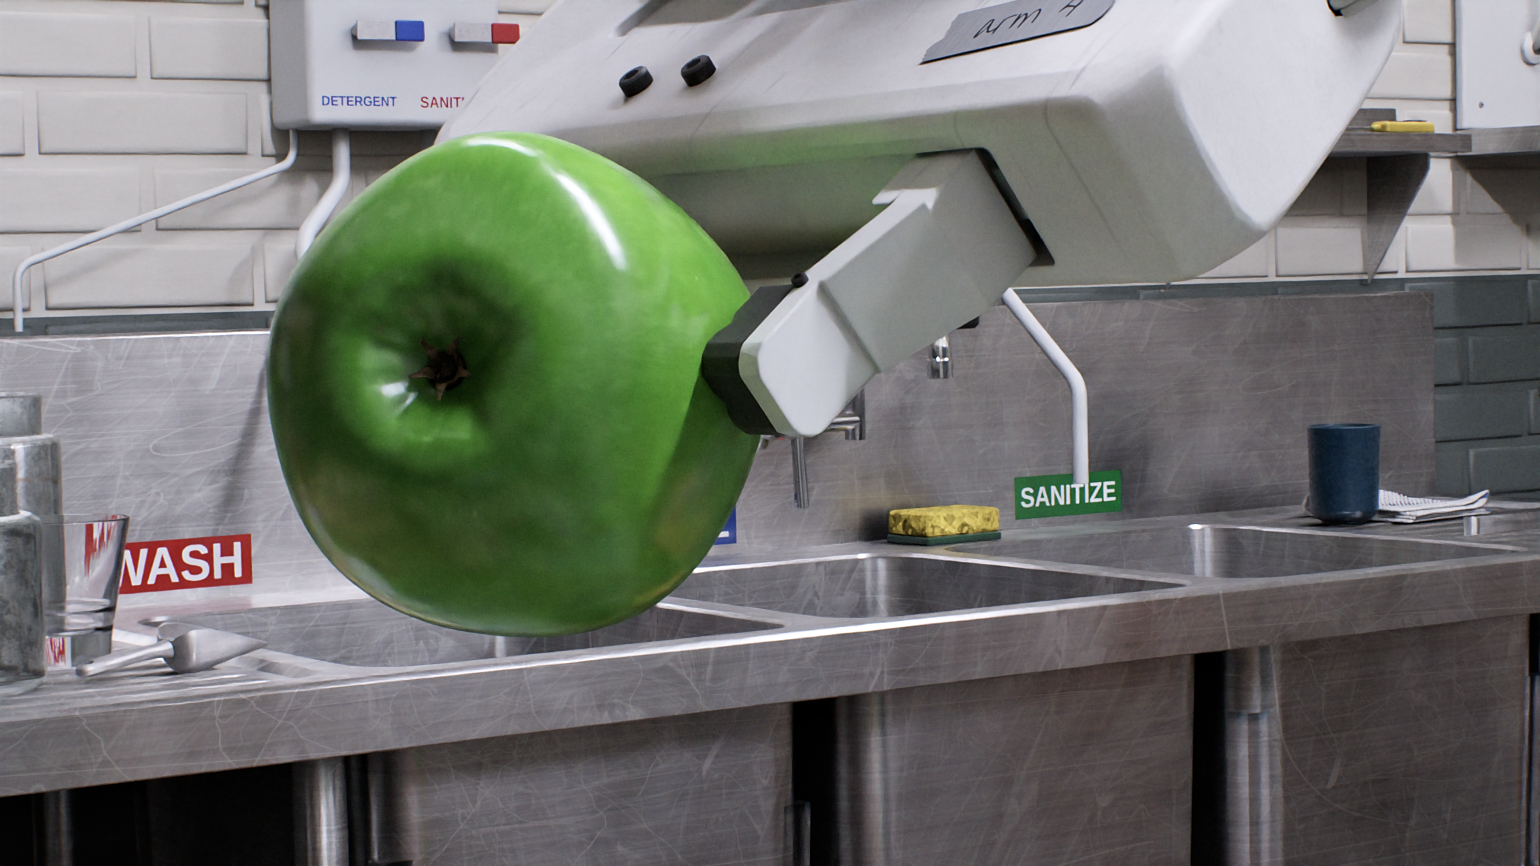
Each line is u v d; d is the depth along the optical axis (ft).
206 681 7.356
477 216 1.538
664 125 1.756
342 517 1.552
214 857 8.147
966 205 1.553
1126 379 11.096
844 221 1.715
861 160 1.663
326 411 1.535
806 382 1.537
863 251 1.537
